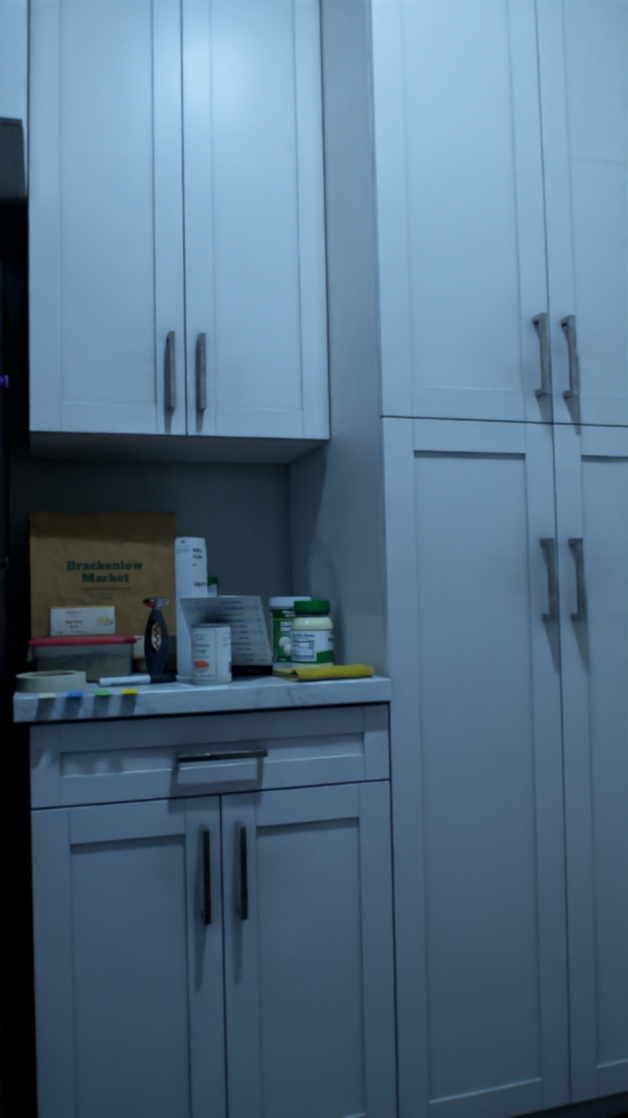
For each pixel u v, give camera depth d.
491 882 1.583
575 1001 1.616
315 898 1.489
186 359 1.753
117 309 1.724
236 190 1.802
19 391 1.983
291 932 1.475
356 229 1.668
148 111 1.756
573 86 1.703
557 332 1.662
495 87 1.653
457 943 1.560
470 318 1.617
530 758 1.616
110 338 1.717
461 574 1.591
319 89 1.857
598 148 1.713
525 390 1.637
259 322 1.805
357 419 1.676
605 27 1.731
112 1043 1.385
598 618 1.669
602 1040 1.636
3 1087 1.332
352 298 1.695
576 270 1.687
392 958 1.518
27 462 1.982
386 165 1.575
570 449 1.659
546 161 1.671
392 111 1.583
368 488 1.623
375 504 1.589
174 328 1.748
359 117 1.645
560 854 1.619
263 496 2.135
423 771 1.554
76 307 1.701
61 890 1.367
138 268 1.738
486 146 1.642
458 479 1.597
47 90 1.695
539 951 1.600
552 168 1.674
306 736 1.496
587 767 1.642
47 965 1.356
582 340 1.684
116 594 1.831
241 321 1.794
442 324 1.600
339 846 1.505
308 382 1.824
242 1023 1.439
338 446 1.786
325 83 1.841
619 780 1.668
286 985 1.469
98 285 1.715
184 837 1.431
